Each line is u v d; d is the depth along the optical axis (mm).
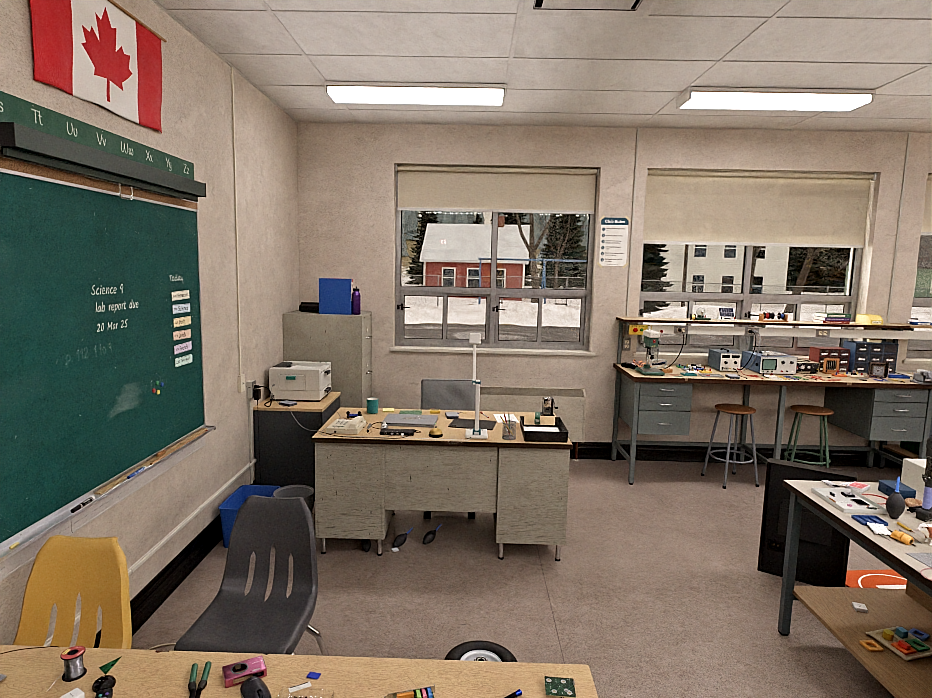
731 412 4791
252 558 3513
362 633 2819
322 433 3511
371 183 5234
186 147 3204
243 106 3977
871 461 5398
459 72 3777
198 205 3360
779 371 4949
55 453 2224
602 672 2581
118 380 2612
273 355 4706
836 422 5204
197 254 3336
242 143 3975
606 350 5380
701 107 4175
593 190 5286
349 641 2757
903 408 4734
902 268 5229
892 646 2392
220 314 3690
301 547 2339
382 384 5465
